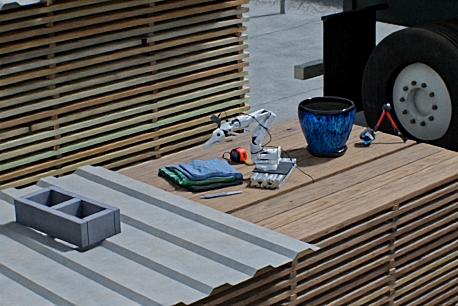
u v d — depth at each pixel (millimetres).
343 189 4488
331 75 8063
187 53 5532
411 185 4501
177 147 5529
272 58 11063
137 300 3515
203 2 5444
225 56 5660
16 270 3715
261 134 4553
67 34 4919
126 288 3574
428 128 7469
